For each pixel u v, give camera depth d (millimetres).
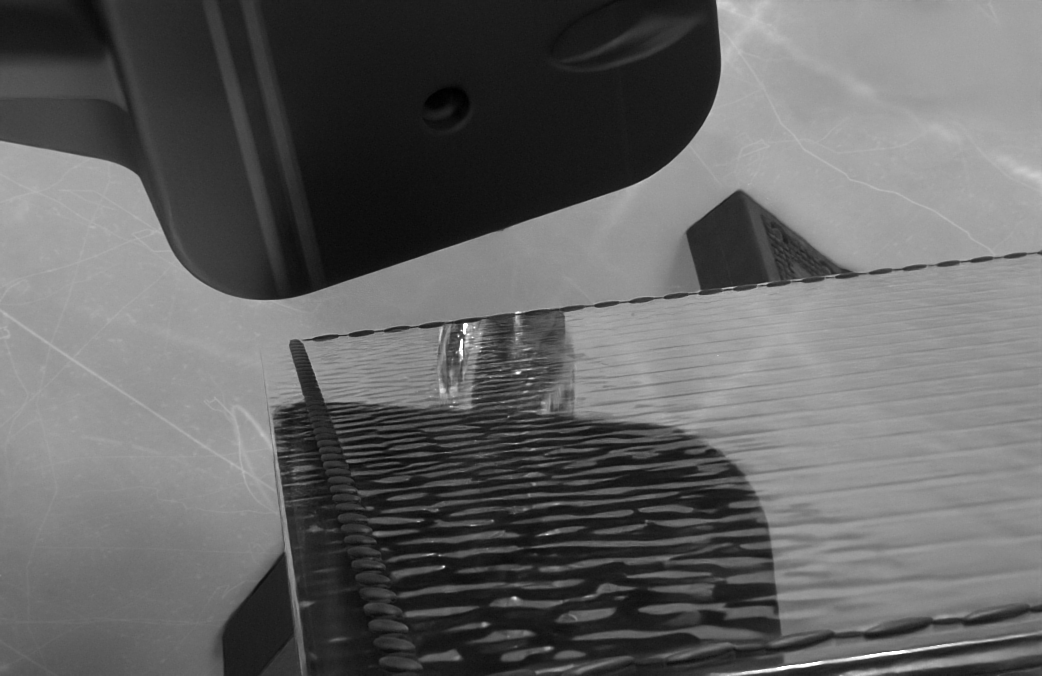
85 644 581
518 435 126
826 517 92
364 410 145
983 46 492
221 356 523
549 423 129
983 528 86
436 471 116
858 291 191
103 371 522
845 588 78
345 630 80
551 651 74
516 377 154
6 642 577
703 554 87
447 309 522
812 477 101
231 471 548
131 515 553
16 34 182
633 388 141
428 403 145
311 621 82
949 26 487
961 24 487
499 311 525
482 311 524
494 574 87
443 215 194
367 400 151
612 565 87
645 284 525
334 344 195
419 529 99
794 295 194
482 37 185
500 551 92
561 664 72
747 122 498
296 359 184
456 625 79
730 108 495
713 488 101
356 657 76
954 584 77
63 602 570
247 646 565
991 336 148
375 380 162
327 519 105
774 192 511
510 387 149
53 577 564
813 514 92
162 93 178
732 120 497
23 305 506
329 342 198
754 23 481
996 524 86
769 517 93
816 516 92
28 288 503
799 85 493
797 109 497
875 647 70
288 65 181
